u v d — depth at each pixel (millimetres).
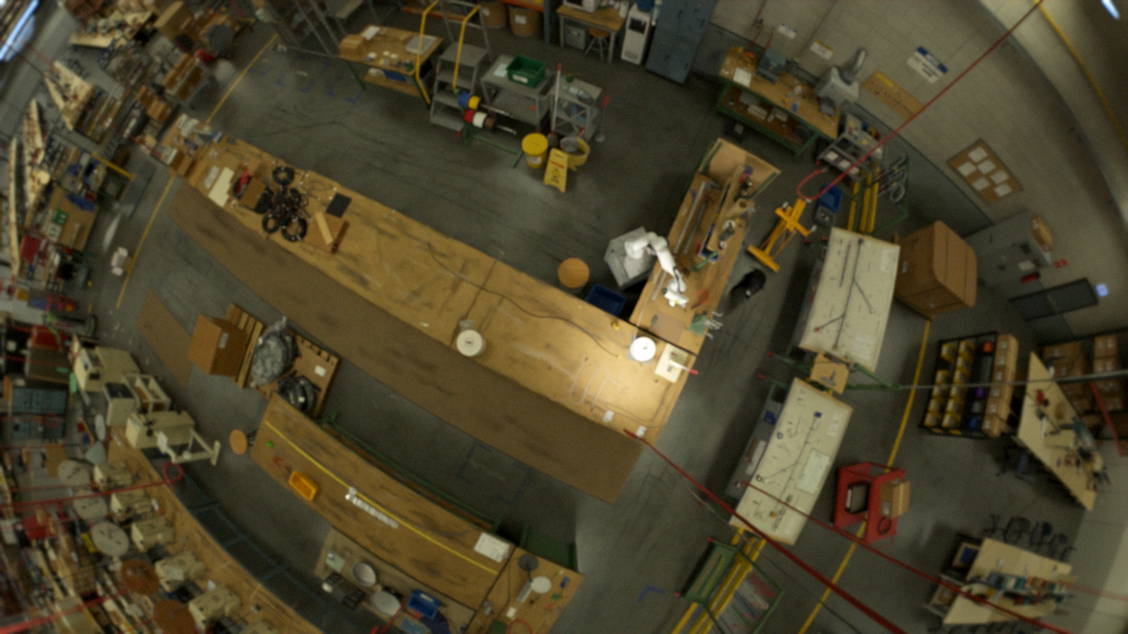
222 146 4100
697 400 4338
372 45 4369
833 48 3494
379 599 2937
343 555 3162
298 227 3739
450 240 3779
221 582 3064
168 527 3091
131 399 3379
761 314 4524
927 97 3107
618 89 5135
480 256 3747
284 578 3806
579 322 3639
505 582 3152
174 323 4494
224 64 5577
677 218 3833
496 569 3179
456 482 4164
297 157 4988
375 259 3748
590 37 5350
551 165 4492
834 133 4098
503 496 4138
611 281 4602
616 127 5004
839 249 3849
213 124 5229
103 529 2031
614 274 4474
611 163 4895
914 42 2623
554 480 4176
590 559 3985
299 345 4330
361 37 4196
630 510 4101
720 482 4147
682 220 3829
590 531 4055
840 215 4791
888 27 2712
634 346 3459
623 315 4527
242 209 3889
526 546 3520
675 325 3628
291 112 5172
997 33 1642
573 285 4062
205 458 4109
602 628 3785
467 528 3260
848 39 3235
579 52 5281
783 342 4456
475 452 4234
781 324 4499
